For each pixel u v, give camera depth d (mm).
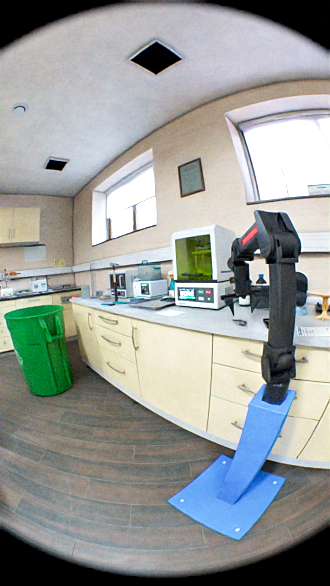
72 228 3270
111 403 1312
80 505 350
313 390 452
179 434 961
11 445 598
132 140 1746
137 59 534
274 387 330
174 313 999
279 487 369
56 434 857
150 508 399
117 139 1682
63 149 1623
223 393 729
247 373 647
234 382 689
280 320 335
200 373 810
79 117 1147
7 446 571
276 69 433
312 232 866
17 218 2206
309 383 467
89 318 1567
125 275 1650
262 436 323
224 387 724
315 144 787
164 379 986
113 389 1523
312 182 925
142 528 266
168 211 1636
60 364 1411
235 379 686
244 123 1122
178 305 1217
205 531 229
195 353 819
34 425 881
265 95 737
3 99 451
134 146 1851
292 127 862
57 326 1388
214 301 990
